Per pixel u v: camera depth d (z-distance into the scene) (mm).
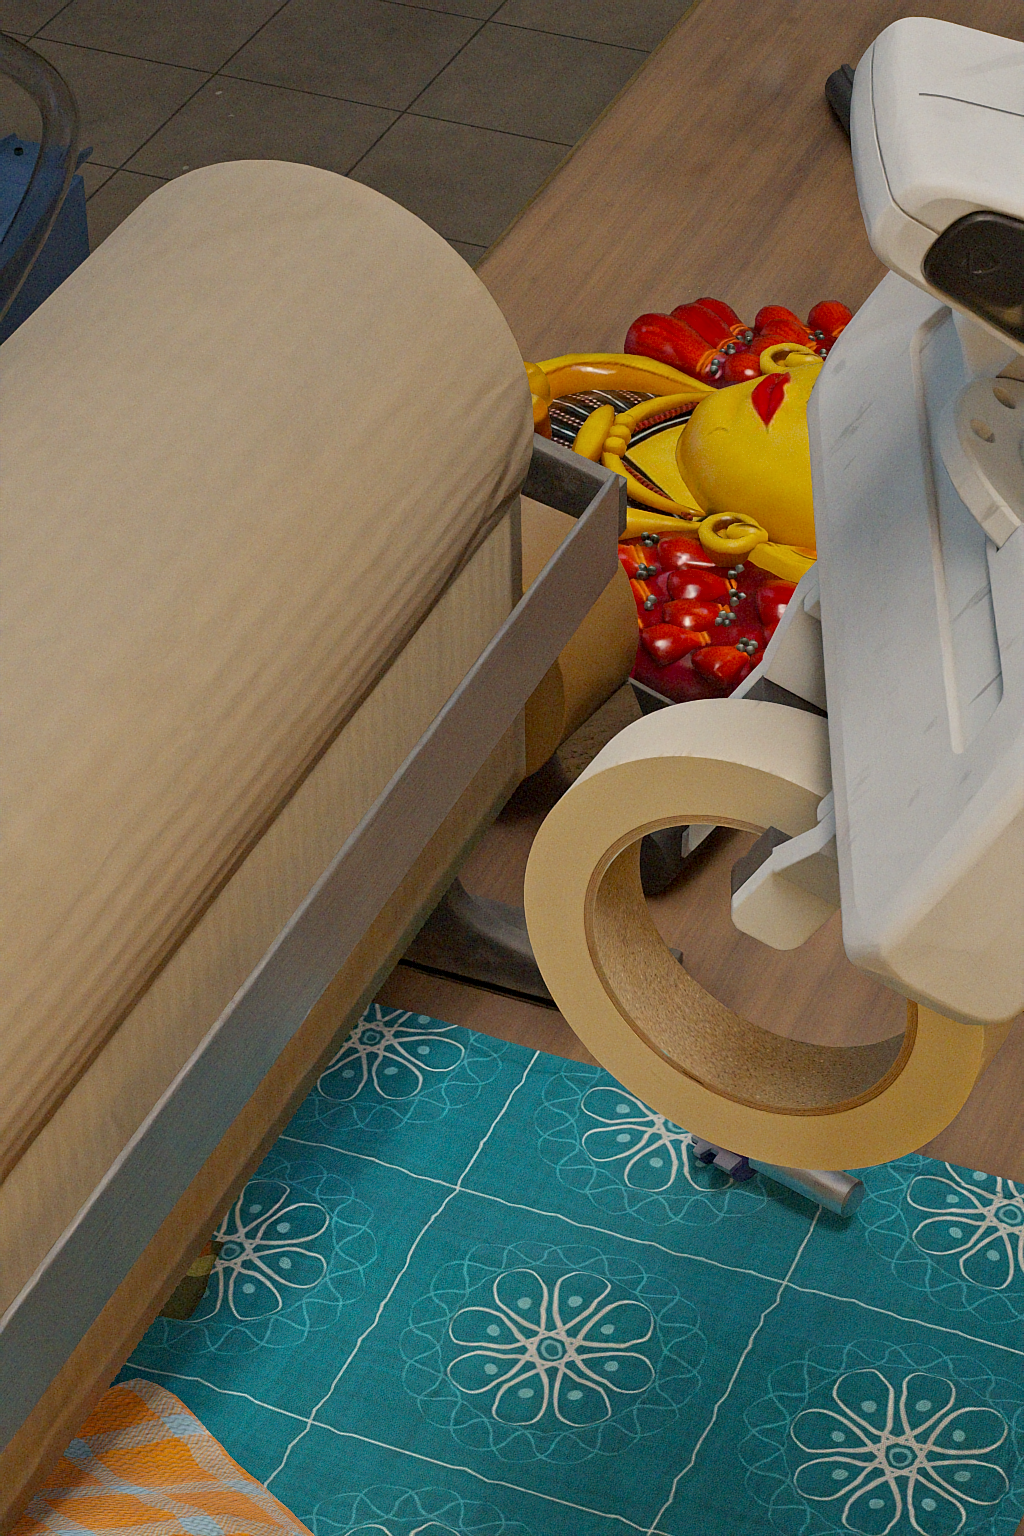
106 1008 957
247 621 1008
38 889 926
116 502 999
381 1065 1295
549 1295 1209
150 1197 964
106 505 997
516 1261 1219
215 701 992
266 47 3811
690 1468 1157
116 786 955
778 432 1485
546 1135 1270
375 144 3658
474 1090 1287
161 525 1001
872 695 789
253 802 1013
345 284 1088
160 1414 1146
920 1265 1222
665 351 1583
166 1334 1201
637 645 1368
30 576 971
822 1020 1315
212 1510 1074
